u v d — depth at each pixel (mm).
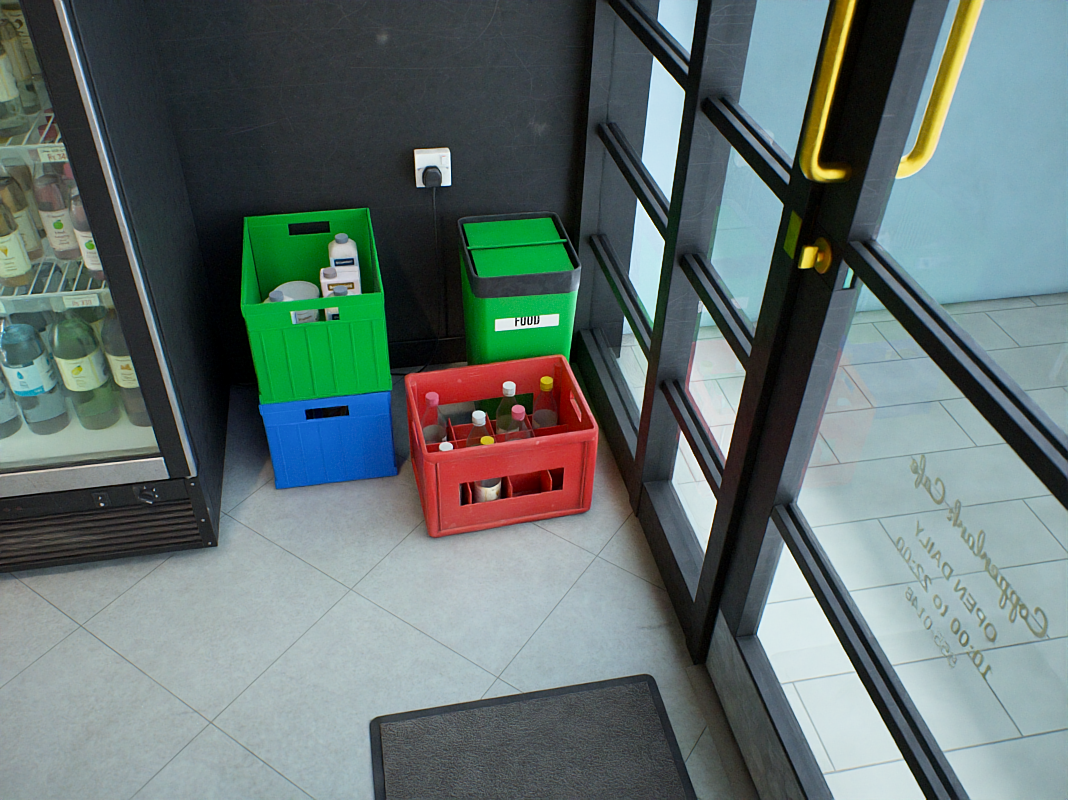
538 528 2193
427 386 2229
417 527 2185
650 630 1973
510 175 2351
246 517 2195
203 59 2029
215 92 2078
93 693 1820
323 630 1950
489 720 1791
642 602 2031
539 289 2158
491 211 2406
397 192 2320
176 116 2095
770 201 2627
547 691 1847
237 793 1670
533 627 1971
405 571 2081
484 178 2342
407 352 2633
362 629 1955
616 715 1807
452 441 2237
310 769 1709
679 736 1782
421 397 2246
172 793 1667
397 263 2449
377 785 1686
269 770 1706
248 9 1982
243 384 2586
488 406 2377
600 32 2103
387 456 2271
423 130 2230
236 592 2022
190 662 1881
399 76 2137
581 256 2478
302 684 1848
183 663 1879
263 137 2165
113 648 1902
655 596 2045
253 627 1952
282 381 2067
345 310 1984
